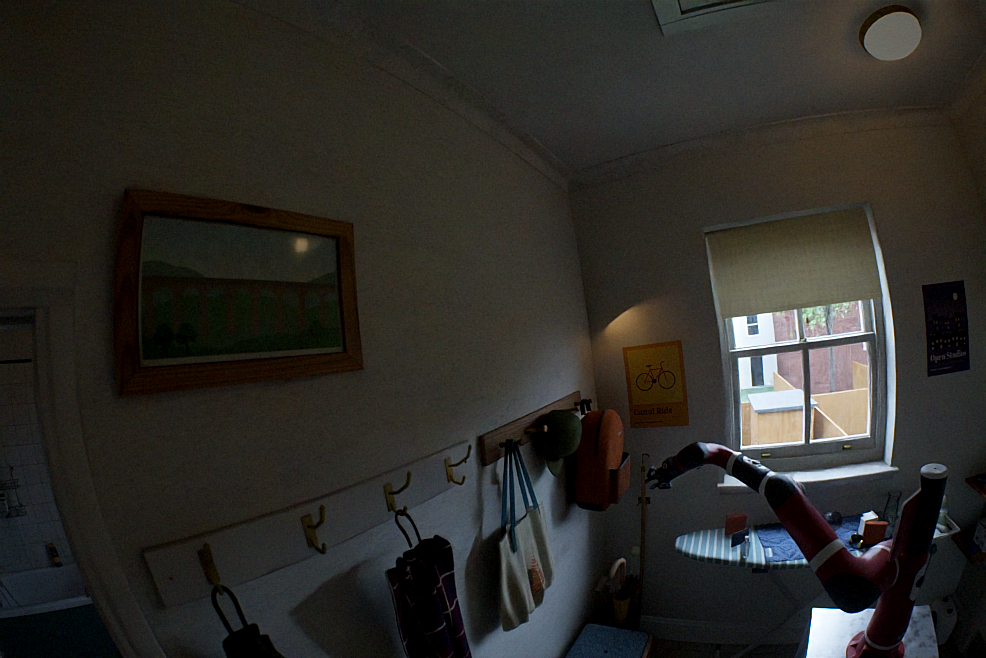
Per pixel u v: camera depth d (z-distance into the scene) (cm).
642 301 167.4
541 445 117.0
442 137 100.1
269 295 53.8
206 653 31.9
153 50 32.8
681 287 155.9
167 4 31.8
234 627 37.6
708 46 78.5
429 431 83.0
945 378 75.5
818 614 62.5
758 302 138.0
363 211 73.9
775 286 132.7
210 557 32.9
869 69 61.0
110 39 25.0
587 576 155.5
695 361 153.3
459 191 104.2
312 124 63.3
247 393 50.0
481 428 99.5
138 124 34.1
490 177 120.4
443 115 101.7
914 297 86.9
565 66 95.2
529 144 143.3
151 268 37.5
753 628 122.7
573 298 170.4
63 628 67.4
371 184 76.2
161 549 31.9
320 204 64.8
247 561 42.2
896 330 93.9
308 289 60.2
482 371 103.1
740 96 102.0
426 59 86.4
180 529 36.4
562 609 130.2
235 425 47.5
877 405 106.2
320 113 64.9
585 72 98.1
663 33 75.0
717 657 121.2
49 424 22.9
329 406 62.5
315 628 49.3
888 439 97.9
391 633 62.4
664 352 161.7
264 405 52.2
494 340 110.0
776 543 107.6
